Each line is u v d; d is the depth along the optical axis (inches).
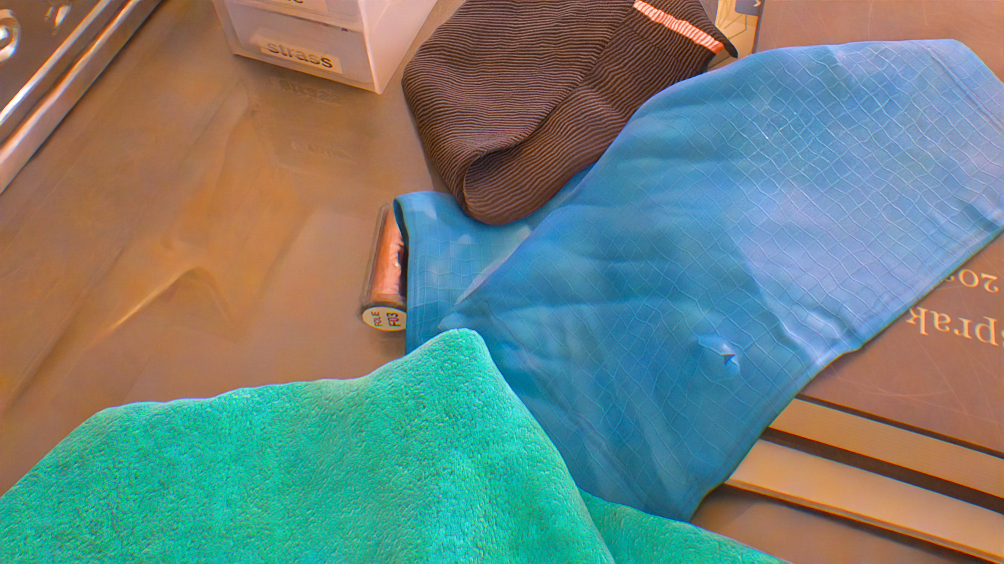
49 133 17.51
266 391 14.03
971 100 15.15
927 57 15.44
